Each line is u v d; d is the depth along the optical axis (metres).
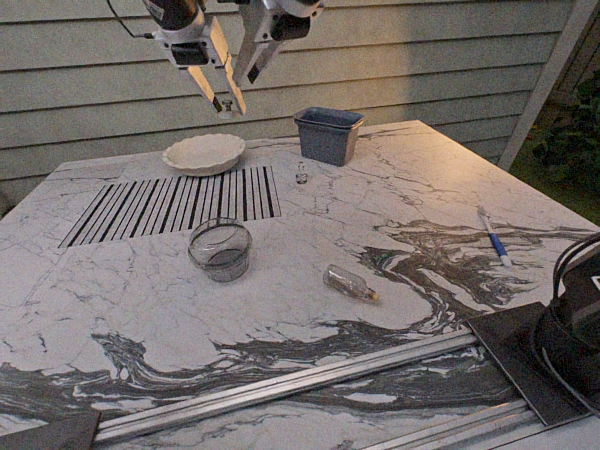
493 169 0.804
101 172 0.876
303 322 0.438
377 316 0.442
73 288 0.509
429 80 1.234
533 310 0.413
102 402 0.358
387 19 1.040
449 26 1.103
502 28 1.155
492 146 1.572
